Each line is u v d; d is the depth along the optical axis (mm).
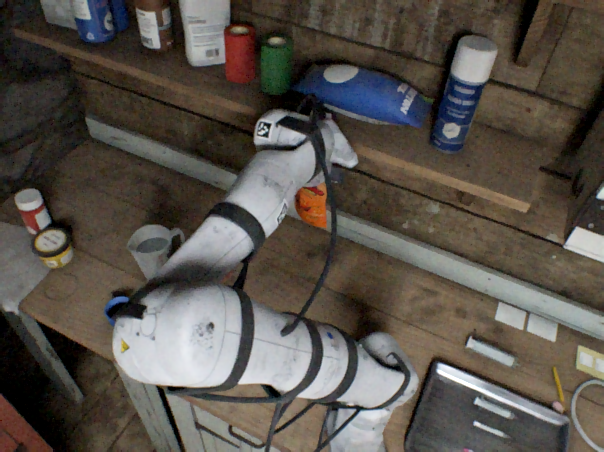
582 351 1177
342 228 1353
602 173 696
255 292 1228
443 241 1259
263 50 942
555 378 1117
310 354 524
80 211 1371
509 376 1120
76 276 1221
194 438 1433
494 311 1241
